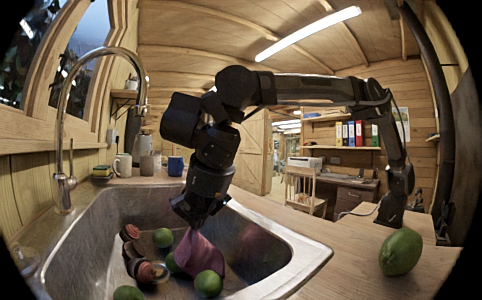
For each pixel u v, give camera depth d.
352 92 0.208
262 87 0.200
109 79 0.546
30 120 0.093
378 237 0.152
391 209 0.240
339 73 1.731
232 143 0.202
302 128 2.367
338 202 1.306
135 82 0.738
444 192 0.203
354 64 1.456
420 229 0.142
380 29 0.630
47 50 0.090
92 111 0.479
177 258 0.264
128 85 0.705
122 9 0.375
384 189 1.195
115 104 0.791
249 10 0.816
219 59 1.499
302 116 2.364
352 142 1.447
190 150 5.245
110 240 0.294
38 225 0.072
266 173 3.254
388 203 0.257
